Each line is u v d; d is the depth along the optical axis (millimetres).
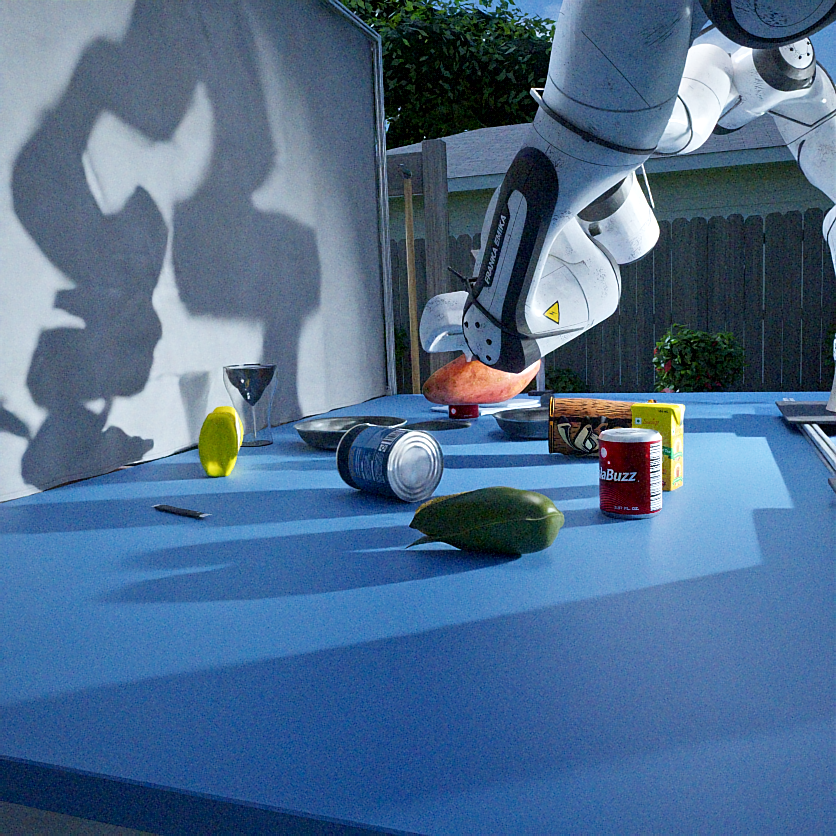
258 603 647
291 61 1843
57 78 1175
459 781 388
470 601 632
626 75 617
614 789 377
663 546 757
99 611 644
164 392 1408
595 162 676
